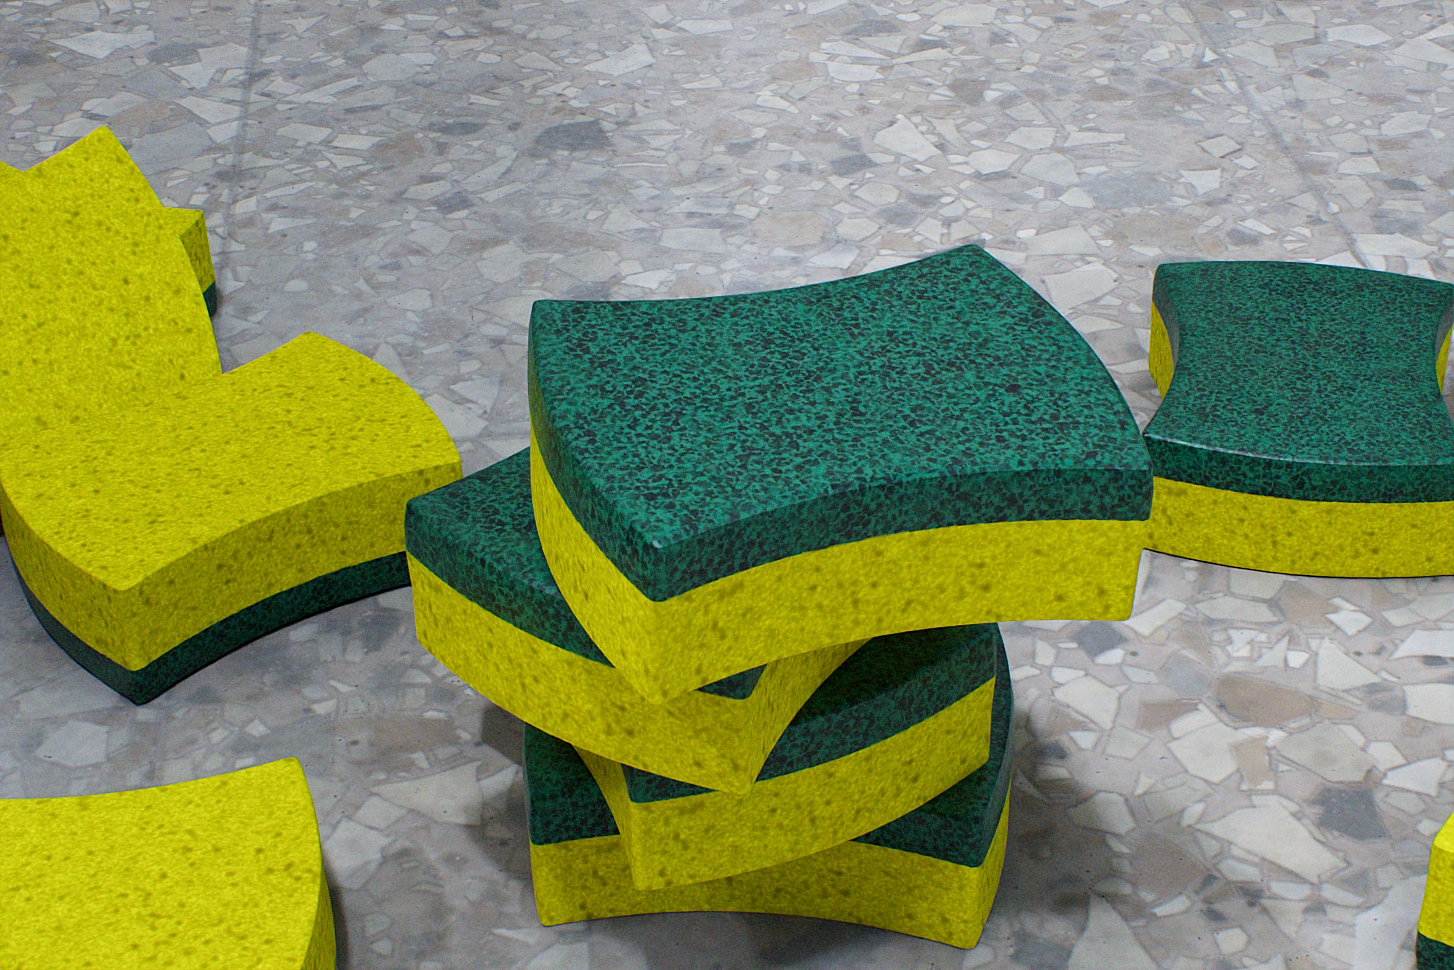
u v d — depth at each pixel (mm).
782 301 411
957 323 408
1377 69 765
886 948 447
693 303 410
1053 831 472
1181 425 539
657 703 369
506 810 481
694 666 370
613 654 375
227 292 663
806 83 768
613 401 385
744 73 775
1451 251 664
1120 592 387
